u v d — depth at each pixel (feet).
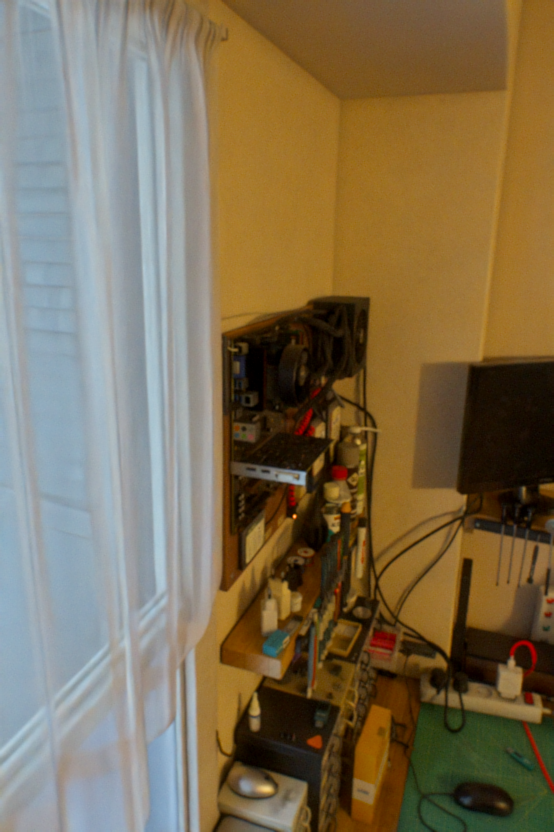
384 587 5.136
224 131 2.685
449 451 4.665
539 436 4.504
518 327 4.947
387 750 4.199
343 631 4.512
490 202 4.140
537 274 4.804
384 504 4.952
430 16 2.655
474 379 4.187
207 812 3.174
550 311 4.839
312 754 3.452
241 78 2.786
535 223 4.724
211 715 3.082
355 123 4.308
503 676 4.757
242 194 2.928
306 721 3.679
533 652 4.765
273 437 3.387
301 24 2.787
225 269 2.847
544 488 5.199
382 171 4.329
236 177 2.846
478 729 4.689
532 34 4.431
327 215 4.332
